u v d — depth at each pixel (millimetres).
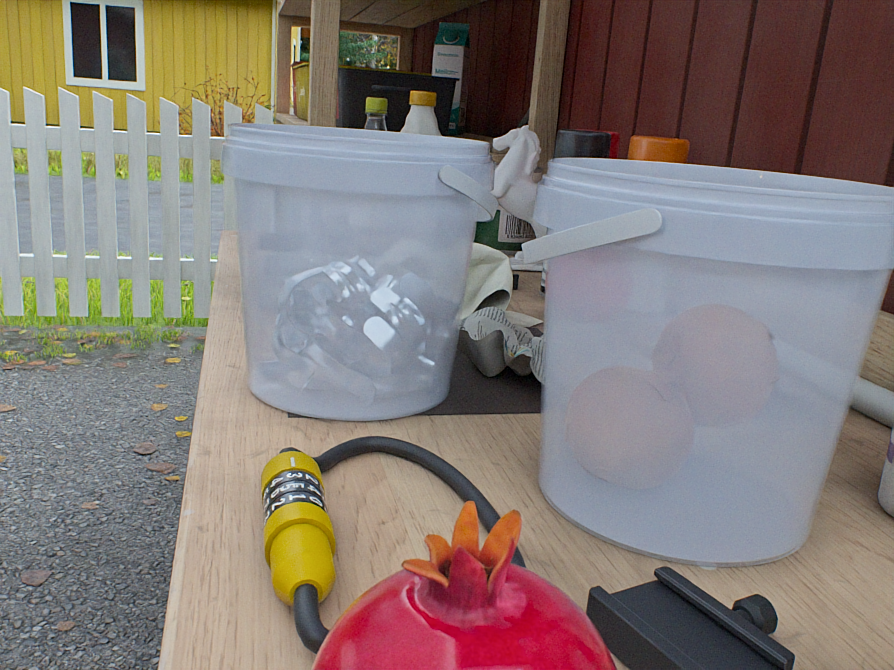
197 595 349
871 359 695
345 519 423
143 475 2173
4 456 2220
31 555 1769
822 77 788
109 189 3275
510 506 451
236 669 306
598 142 921
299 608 314
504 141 1118
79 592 1654
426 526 422
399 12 2231
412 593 223
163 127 3258
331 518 423
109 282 3376
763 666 312
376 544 401
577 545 415
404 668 204
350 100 1465
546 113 1430
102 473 2166
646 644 313
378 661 208
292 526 356
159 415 2579
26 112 3127
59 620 1564
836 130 769
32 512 1945
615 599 337
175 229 3379
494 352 645
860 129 739
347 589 362
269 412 558
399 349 551
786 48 840
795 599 382
